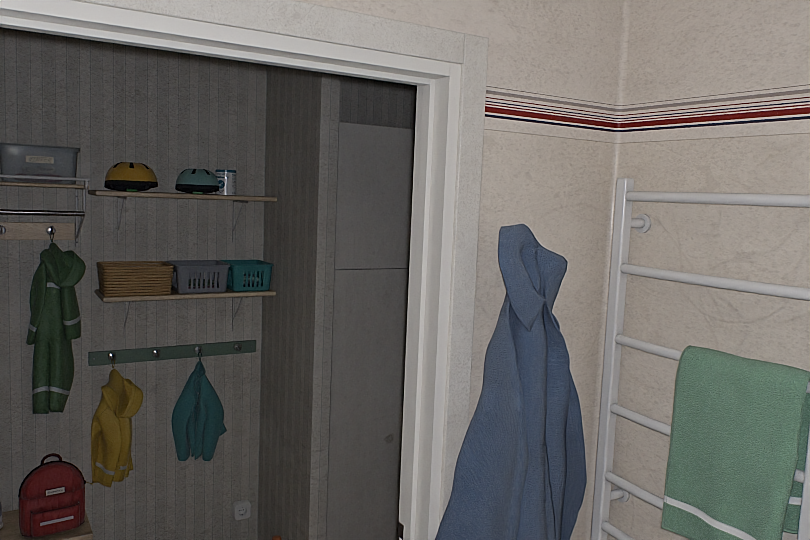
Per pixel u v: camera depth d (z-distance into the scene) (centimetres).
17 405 286.8
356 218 293.4
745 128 137.9
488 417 143.4
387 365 309.5
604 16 159.1
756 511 125.2
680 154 150.8
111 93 292.1
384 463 314.5
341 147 286.2
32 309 278.6
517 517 137.2
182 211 312.5
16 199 278.4
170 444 321.4
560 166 157.2
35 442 291.9
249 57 123.0
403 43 131.7
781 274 132.2
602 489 160.5
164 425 319.0
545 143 154.2
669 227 153.5
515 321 146.3
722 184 142.4
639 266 150.6
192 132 310.9
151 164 303.4
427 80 142.4
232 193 309.6
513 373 138.2
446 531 146.4
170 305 314.4
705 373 133.6
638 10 159.6
